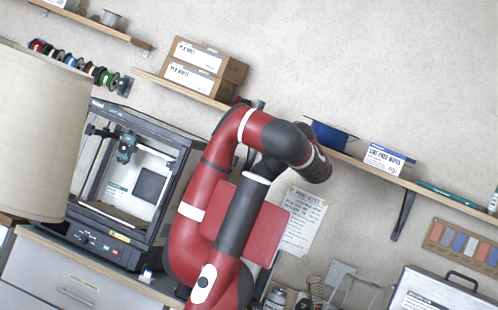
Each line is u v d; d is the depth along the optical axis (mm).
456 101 4231
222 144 3557
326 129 4154
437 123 4243
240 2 4447
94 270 3868
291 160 3542
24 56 2038
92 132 4054
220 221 3491
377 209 4279
